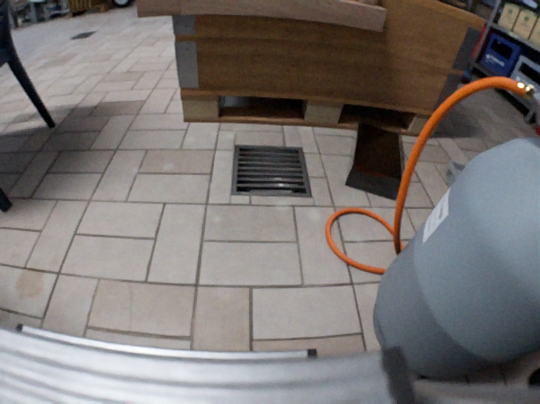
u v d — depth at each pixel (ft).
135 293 1.851
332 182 2.850
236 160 2.964
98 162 2.781
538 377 1.279
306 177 2.869
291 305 1.917
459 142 3.795
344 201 2.676
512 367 1.531
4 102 3.769
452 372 1.159
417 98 3.217
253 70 2.935
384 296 1.570
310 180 2.841
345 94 3.195
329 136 3.442
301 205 2.598
